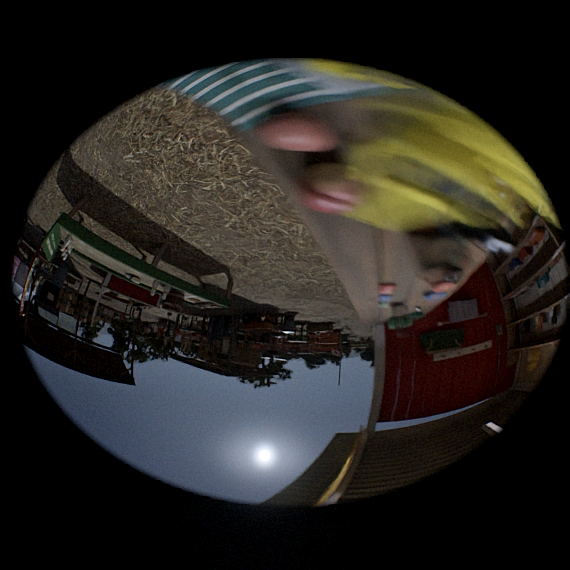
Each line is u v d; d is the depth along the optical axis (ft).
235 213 4.362
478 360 2.689
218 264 7.311
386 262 1.429
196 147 2.170
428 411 2.625
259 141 0.497
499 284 3.154
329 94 0.212
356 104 0.249
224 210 4.229
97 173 1.678
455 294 4.109
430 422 2.475
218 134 1.938
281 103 0.282
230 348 16.082
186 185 3.218
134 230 4.680
